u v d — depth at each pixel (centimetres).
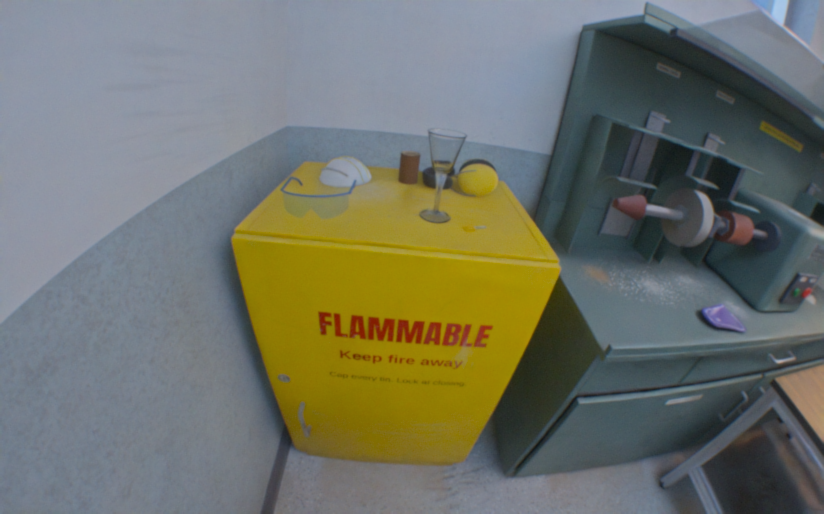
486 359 67.0
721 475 92.3
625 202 63.4
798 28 60.6
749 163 77.0
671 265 92.0
